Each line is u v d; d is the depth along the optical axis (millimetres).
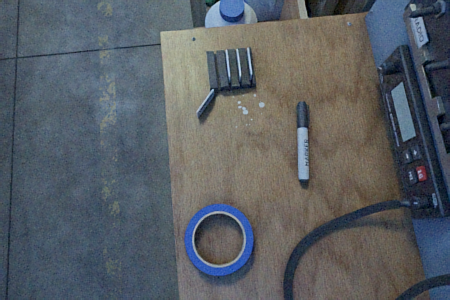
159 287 1368
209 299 502
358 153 557
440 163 449
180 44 602
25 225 1421
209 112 572
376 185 544
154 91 1569
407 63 483
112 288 1365
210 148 557
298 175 539
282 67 592
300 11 757
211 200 537
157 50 1619
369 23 600
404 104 490
